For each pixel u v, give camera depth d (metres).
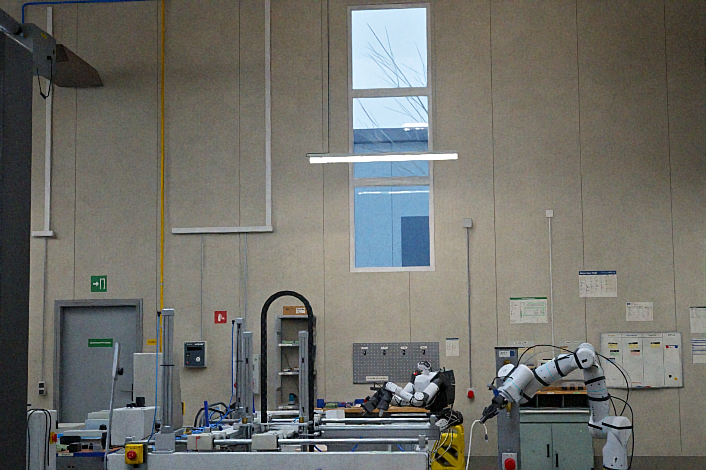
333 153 13.729
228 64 13.959
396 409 12.668
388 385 9.665
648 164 13.358
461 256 13.464
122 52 14.102
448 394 9.918
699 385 13.067
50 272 13.923
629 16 13.544
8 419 0.547
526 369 5.983
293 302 13.604
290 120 13.818
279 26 13.943
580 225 13.366
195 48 14.018
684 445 13.020
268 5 13.937
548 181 13.451
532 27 13.643
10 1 14.303
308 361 6.225
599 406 6.049
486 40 13.681
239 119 13.883
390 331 13.461
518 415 7.286
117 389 13.794
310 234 13.662
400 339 13.441
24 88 0.575
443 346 13.385
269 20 13.918
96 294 13.843
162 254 13.736
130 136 13.991
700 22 13.458
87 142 14.036
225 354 13.623
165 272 13.787
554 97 13.538
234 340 13.628
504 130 13.558
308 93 13.829
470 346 13.321
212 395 13.591
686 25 13.470
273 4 13.977
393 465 4.955
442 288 13.450
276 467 5.003
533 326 13.307
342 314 13.534
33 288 13.924
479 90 13.632
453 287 13.439
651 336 13.152
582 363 5.980
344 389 13.448
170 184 13.885
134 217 13.889
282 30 13.935
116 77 14.079
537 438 12.728
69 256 13.920
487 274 13.415
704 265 13.188
